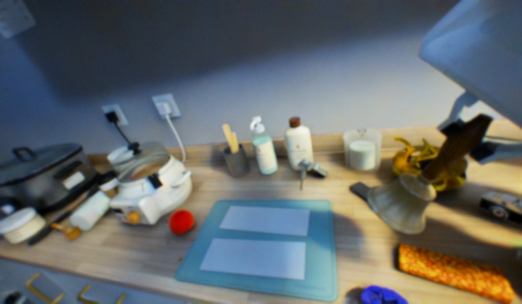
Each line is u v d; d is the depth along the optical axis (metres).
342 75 0.552
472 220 0.371
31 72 0.851
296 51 0.552
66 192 0.752
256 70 0.605
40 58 0.800
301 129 0.554
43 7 0.685
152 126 0.827
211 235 0.477
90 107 0.864
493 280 0.281
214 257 0.424
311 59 0.552
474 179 0.444
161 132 0.830
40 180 0.692
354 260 0.359
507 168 0.448
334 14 0.490
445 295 0.291
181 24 0.595
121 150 0.762
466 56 0.186
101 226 0.606
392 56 0.502
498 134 0.510
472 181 0.441
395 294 0.287
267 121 0.680
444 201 0.416
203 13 0.565
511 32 0.165
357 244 0.382
